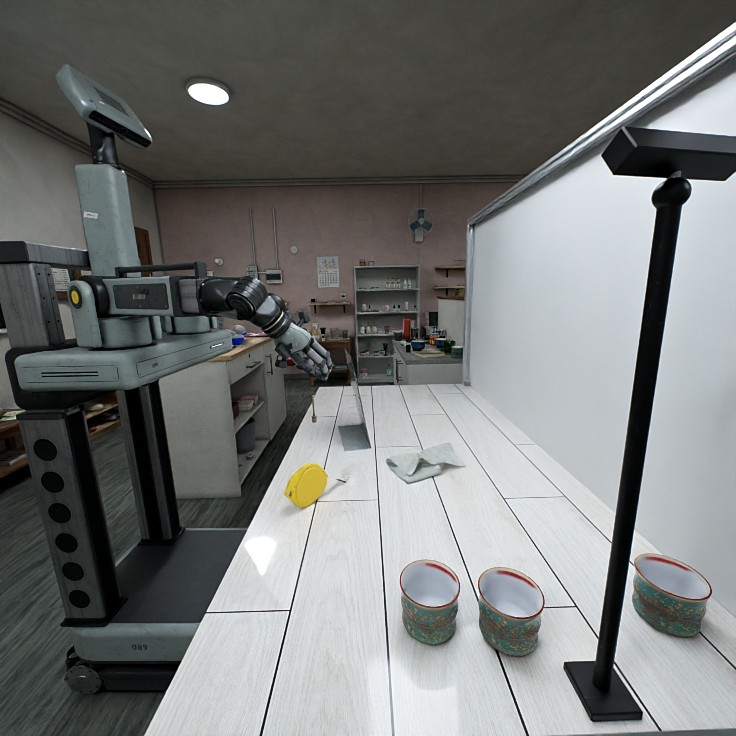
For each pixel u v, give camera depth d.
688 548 0.594
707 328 0.552
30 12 1.856
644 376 0.339
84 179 0.963
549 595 0.566
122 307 0.821
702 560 0.569
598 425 0.822
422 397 1.664
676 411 0.612
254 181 4.595
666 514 0.637
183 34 2.042
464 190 4.717
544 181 1.039
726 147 0.298
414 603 0.477
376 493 0.868
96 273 1.014
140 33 2.026
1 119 2.678
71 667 1.073
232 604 0.562
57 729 1.010
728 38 0.486
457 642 0.493
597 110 3.015
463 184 4.701
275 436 3.114
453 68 2.411
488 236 1.520
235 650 0.488
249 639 0.504
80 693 1.102
